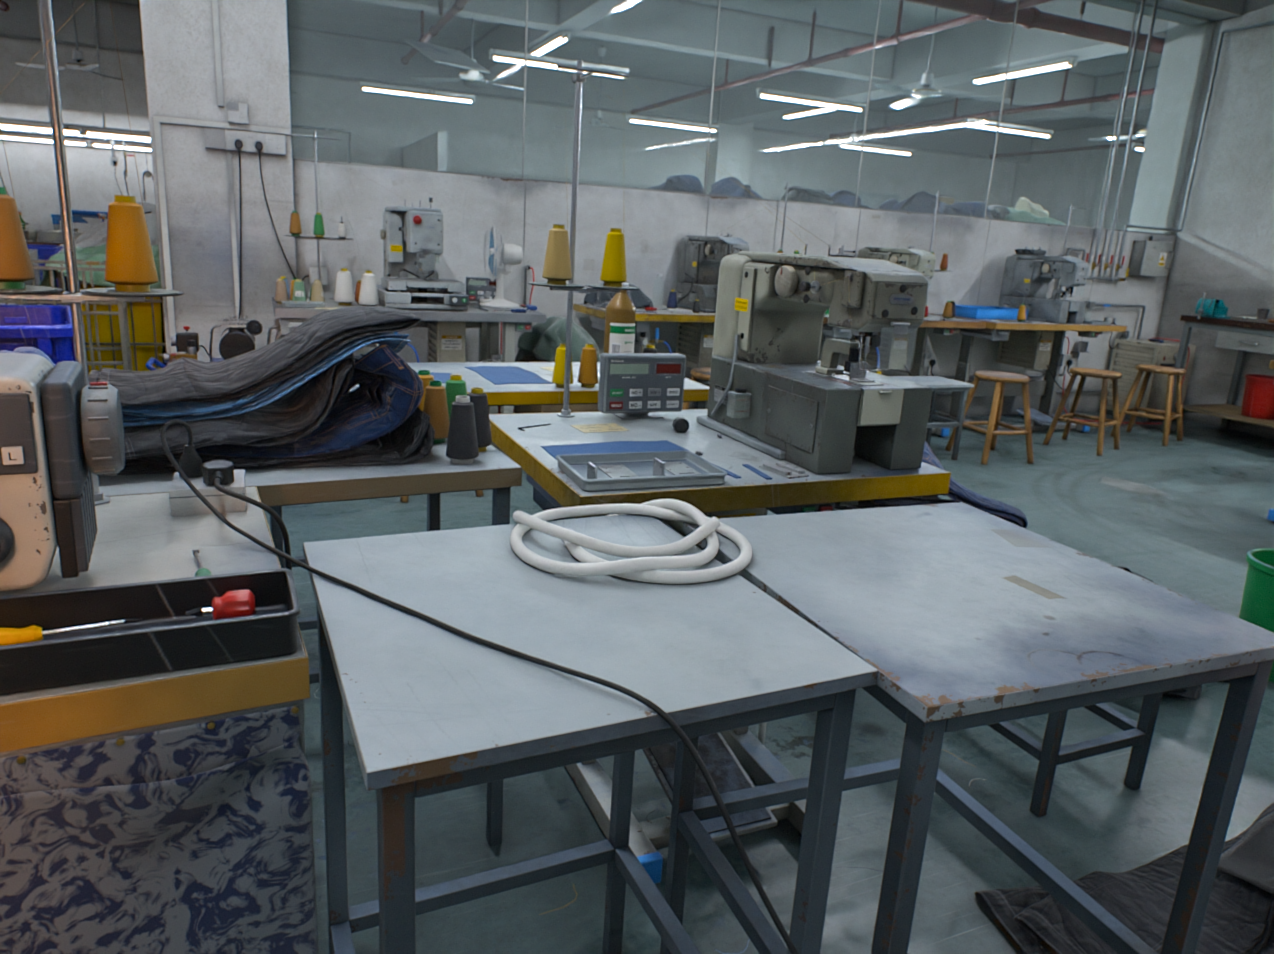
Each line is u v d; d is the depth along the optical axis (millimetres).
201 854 762
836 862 1653
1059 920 1492
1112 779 1975
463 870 1574
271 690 751
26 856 693
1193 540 3787
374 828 1670
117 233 1019
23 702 664
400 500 3644
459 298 4038
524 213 4810
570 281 1764
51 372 798
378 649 799
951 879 1626
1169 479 4879
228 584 817
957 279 6127
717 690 762
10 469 746
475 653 802
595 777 1763
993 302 6312
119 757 707
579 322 5100
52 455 767
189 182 4018
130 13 10241
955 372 6339
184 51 3883
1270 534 3944
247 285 4222
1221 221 6568
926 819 810
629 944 1431
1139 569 3377
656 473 1377
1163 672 864
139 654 702
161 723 715
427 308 4012
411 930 683
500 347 4770
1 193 969
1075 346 6754
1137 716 2262
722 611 927
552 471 1401
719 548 1120
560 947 1416
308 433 1361
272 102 4068
